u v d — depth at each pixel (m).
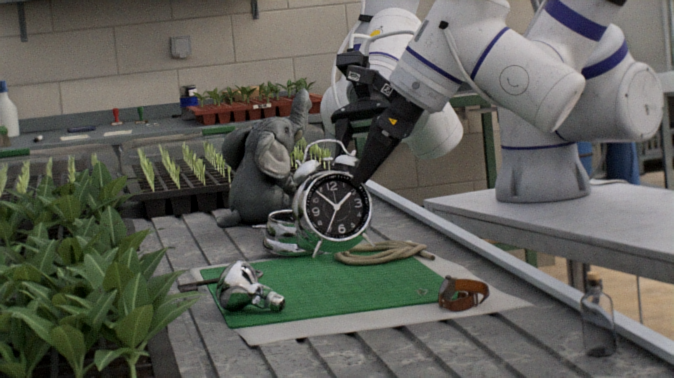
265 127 2.983
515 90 1.985
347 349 1.860
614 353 1.722
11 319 1.698
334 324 2.005
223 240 2.807
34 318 1.543
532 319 1.928
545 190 2.845
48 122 5.868
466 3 2.009
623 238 2.397
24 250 2.552
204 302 2.239
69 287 1.714
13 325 1.607
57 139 5.380
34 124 5.860
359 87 2.236
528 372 1.674
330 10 6.070
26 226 3.160
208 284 2.355
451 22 2.015
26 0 5.631
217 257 2.625
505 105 2.017
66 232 2.733
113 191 2.627
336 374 1.743
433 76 2.024
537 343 1.818
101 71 5.928
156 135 5.274
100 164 2.711
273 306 2.089
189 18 5.976
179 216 3.234
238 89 5.882
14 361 1.535
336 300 2.143
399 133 2.030
